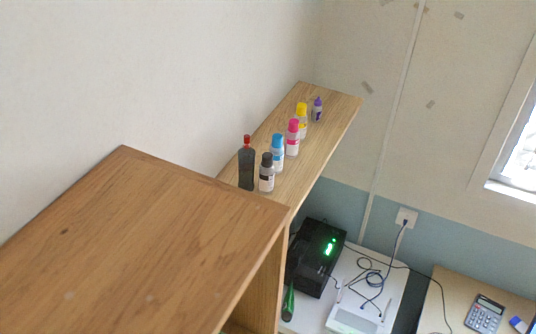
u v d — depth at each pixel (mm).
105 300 544
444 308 1751
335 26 1516
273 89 1336
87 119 676
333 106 1407
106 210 651
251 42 1100
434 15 1360
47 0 549
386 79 1543
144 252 598
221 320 533
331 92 1467
